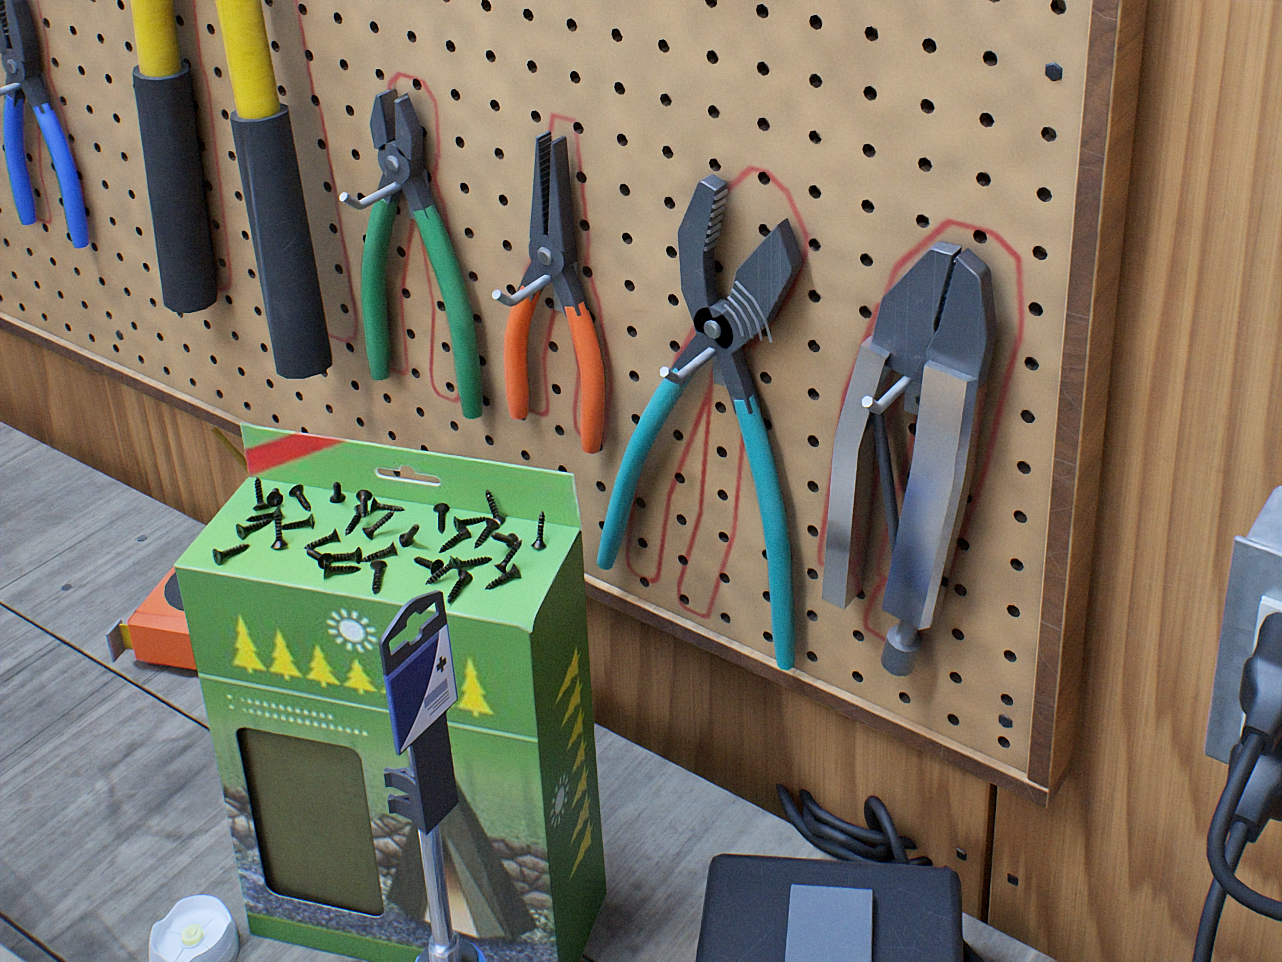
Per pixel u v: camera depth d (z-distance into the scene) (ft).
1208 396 2.047
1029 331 2.064
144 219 3.161
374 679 2.262
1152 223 2.000
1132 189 1.998
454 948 2.062
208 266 3.027
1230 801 1.724
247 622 2.278
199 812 2.817
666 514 2.604
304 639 2.263
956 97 1.994
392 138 2.581
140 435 3.669
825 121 2.123
